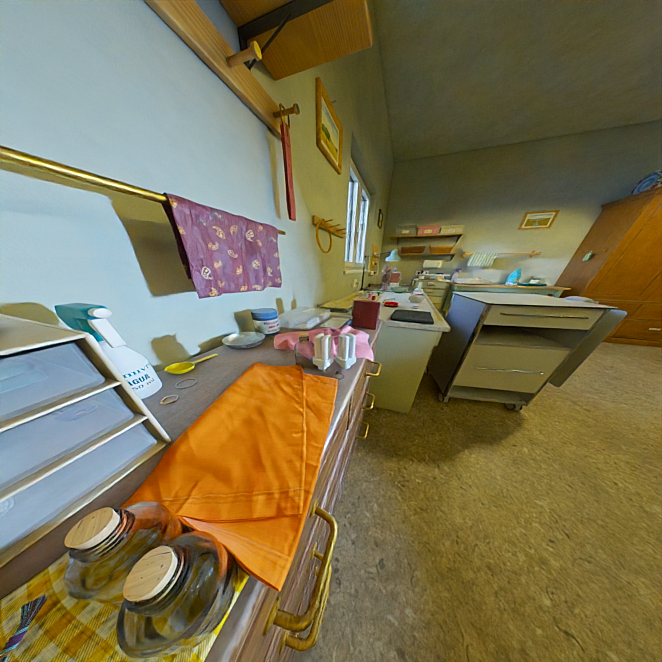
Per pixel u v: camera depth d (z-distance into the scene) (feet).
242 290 1.424
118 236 0.972
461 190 7.635
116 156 0.911
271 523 0.497
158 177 1.069
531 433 3.185
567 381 4.671
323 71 2.263
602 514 2.138
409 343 2.855
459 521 2.069
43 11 0.683
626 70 4.179
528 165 6.762
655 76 4.304
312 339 1.707
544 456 2.795
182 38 1.027
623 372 5.102
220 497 0.545
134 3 0.867
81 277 0.888
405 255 9.413
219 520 0.491
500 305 2.703
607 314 2.742
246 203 1.644
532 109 5.221
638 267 6.025
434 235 8.129
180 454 0.662
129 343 1.101
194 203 1.012
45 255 0.788
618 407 3.803
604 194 6.523
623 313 2.575
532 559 1.803
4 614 0.364
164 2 0.909
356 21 1.245
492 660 1.336
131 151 0.953
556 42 3.674
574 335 2.834
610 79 4.380
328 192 3.020
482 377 3.366
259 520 0.502
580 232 7.130
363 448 2.896
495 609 1.536
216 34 1.130
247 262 1.435
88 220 0.873
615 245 6.003
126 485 0.586
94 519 0.305
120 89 0.881
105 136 0.868
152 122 1.002
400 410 3.590
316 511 0.803
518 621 1.485
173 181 1.137
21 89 0.675
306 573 1.017
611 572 1.729
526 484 2.430
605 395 4.163
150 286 1.138
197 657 0.327
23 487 0.429
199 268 1.093
